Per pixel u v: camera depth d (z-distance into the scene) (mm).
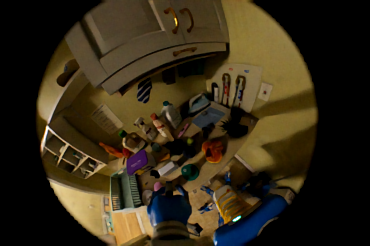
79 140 306
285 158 194
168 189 126
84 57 79
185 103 750
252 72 274
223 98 653
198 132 548
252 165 623
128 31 107
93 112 369
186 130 603
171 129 669
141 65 193
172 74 411
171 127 664
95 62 111
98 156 428
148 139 678
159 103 636
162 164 457
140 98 422
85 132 379
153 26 128
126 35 114
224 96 626
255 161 558
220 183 773
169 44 189
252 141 539
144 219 561
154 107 633
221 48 268
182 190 168
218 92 651
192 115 699
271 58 129
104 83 160
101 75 144
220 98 691
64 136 180
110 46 112
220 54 318
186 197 132
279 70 124
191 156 380
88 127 385
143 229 404
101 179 614
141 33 132
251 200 386
